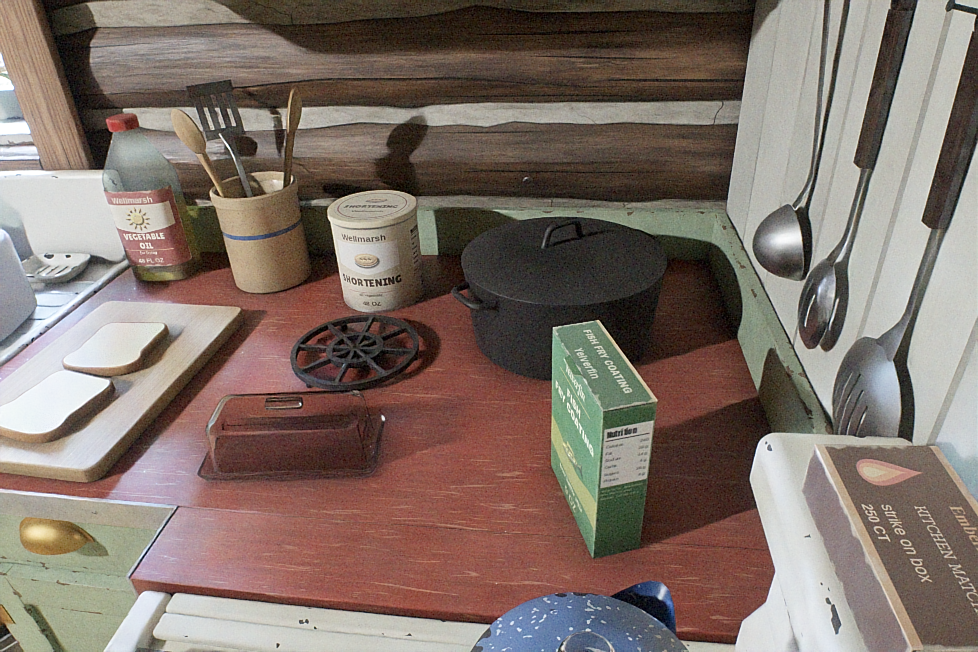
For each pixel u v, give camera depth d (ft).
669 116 3.362
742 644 1.573
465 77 3.317
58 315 3.270
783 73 2.484
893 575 0.860
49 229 3.824
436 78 3.358
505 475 2.195
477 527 2.007
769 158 2.652
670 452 2.254
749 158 2.970
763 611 1.542
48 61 3.405
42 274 3.614
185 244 3.524
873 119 1.616
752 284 2.690
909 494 0.981
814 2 2.154
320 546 1.967
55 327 3.197
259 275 3.338
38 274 3.617
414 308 3.203
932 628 0.790
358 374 2.740
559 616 0.957
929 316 1.411
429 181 3.647
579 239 2.738
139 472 2.276
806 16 2.231
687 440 2.303
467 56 3.262
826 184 2.028
